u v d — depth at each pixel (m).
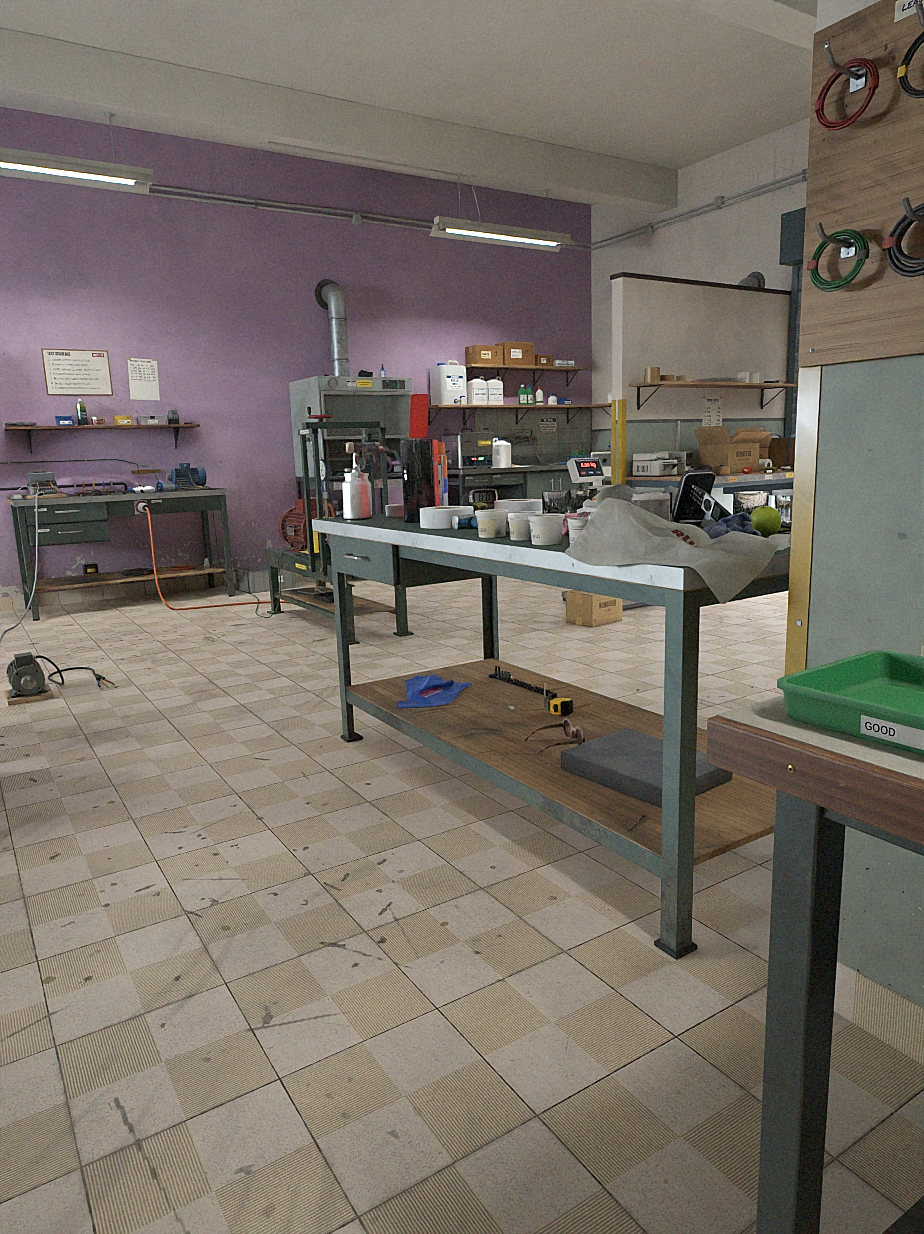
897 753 0.566
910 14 1.130
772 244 6.484
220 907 1.895
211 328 6.357
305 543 5.062
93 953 1.734
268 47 4.769
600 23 4.628
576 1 4.390
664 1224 1.088
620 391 5.563
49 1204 1.149
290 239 6.577
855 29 1.196
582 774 2.066
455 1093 1.322
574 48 4.908
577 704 2.660
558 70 5.187
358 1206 1.130
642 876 1.967
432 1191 1.149
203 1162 1.209
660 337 5.663
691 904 1.653
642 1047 1.409
